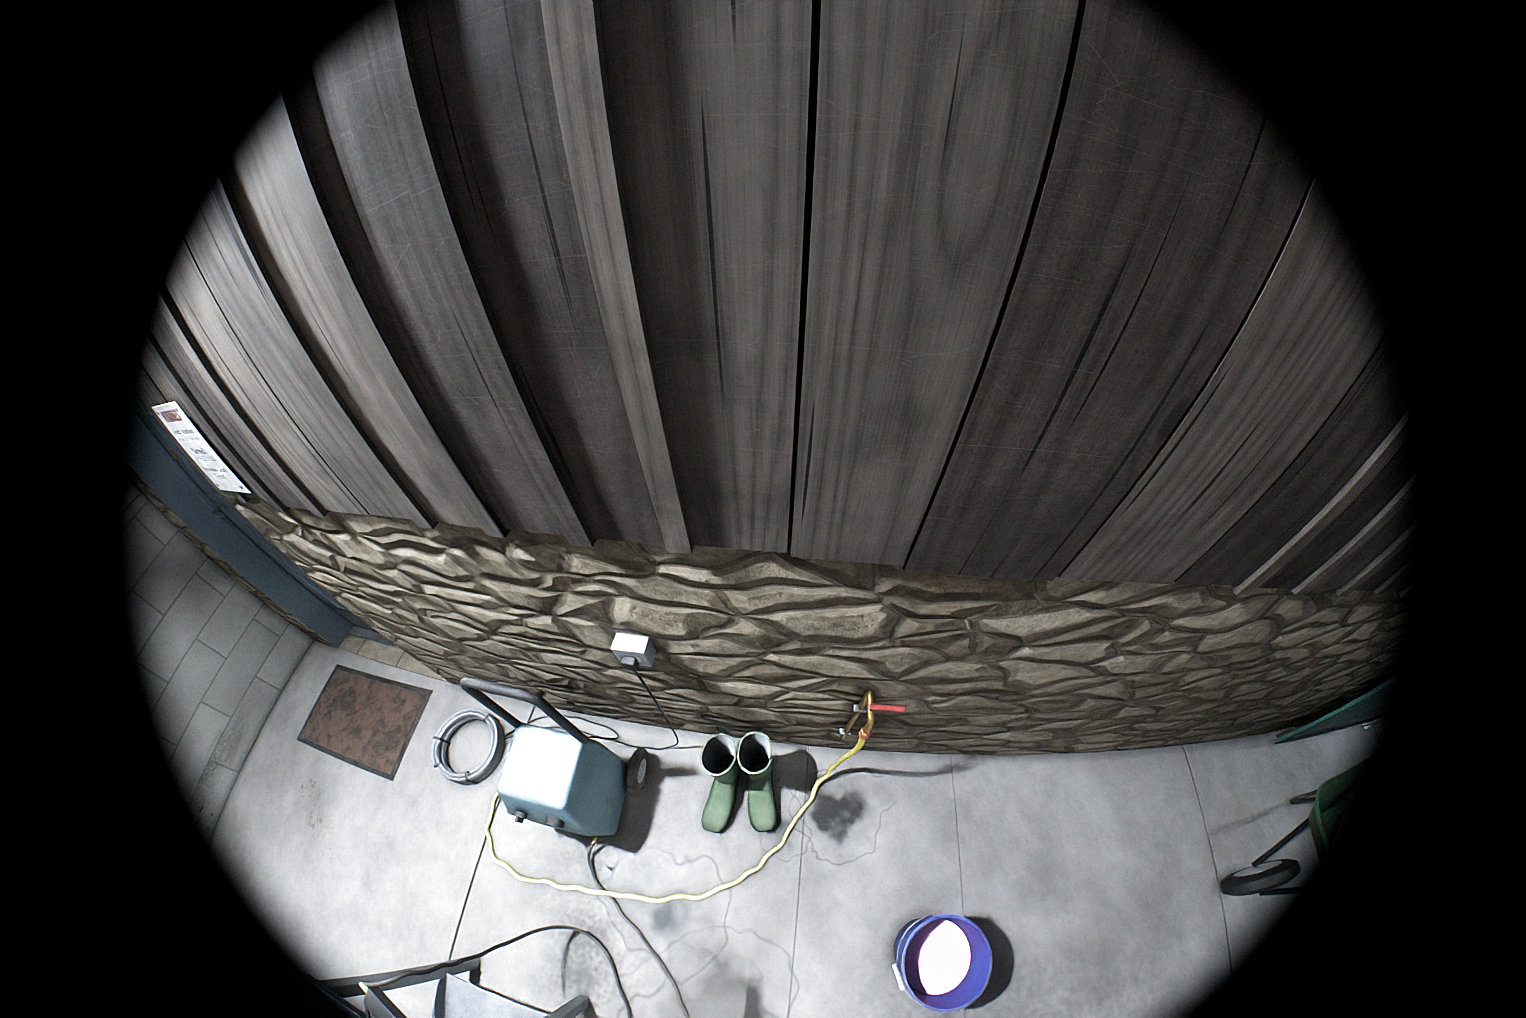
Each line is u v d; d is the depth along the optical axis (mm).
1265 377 305
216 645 1226
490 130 247
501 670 1358
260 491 667
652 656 962
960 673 912
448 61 201
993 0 163
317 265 321
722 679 1086
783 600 736
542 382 433
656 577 726
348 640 1821
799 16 190
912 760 1542
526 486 569
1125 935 997
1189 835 1194
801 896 1222
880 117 233
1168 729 1252
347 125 223
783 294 341
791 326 362
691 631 878
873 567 634
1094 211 251
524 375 428
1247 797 1235
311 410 489
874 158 255
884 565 627
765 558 646
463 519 651
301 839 1124
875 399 409
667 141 257
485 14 179
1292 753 1310
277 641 1568
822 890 1234
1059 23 163
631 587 764
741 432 460
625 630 919
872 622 764
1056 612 682
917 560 598
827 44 202
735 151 261
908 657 867
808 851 1326
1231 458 386
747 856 1315
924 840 1334
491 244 320
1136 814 1299
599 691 1346
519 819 1048
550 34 191
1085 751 1486
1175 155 202
